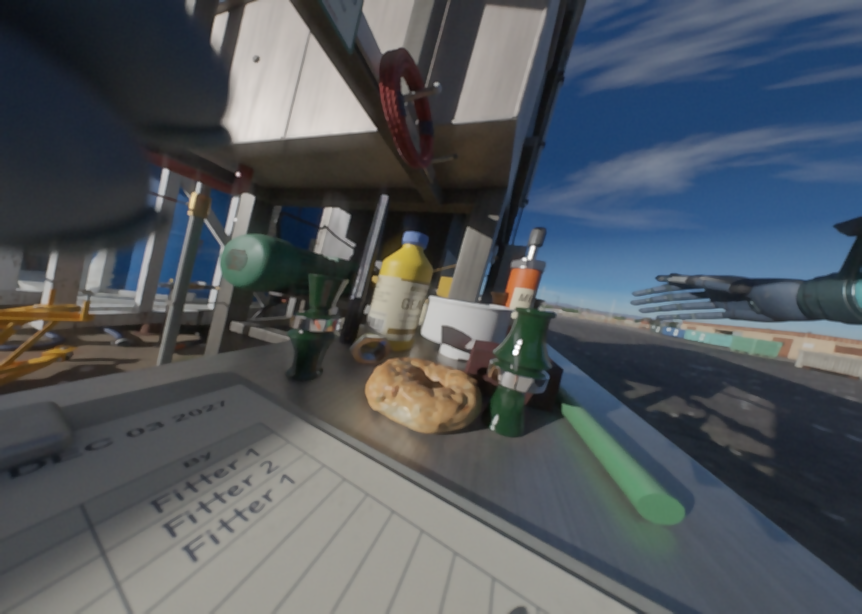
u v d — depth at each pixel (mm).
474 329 235
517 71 432
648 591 66
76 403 101
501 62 443
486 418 141
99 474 71
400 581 57
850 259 170
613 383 2477
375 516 71
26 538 54
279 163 765
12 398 102
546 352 132
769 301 218
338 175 786
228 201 2136
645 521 89
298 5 242
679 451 145
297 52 617
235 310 1077
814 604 69
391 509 74
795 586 74
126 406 104
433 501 80
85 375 1132
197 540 58
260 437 97
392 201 810
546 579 62
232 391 127
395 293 255
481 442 123
